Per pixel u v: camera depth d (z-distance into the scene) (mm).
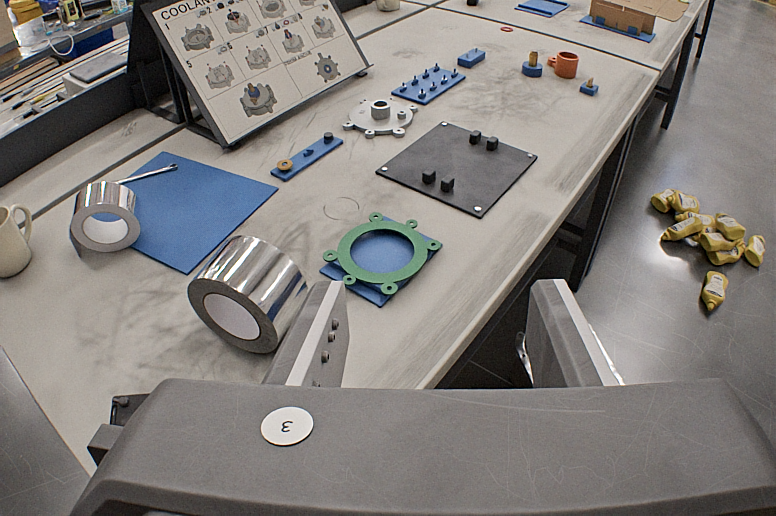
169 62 981
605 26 1470
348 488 59
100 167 969
